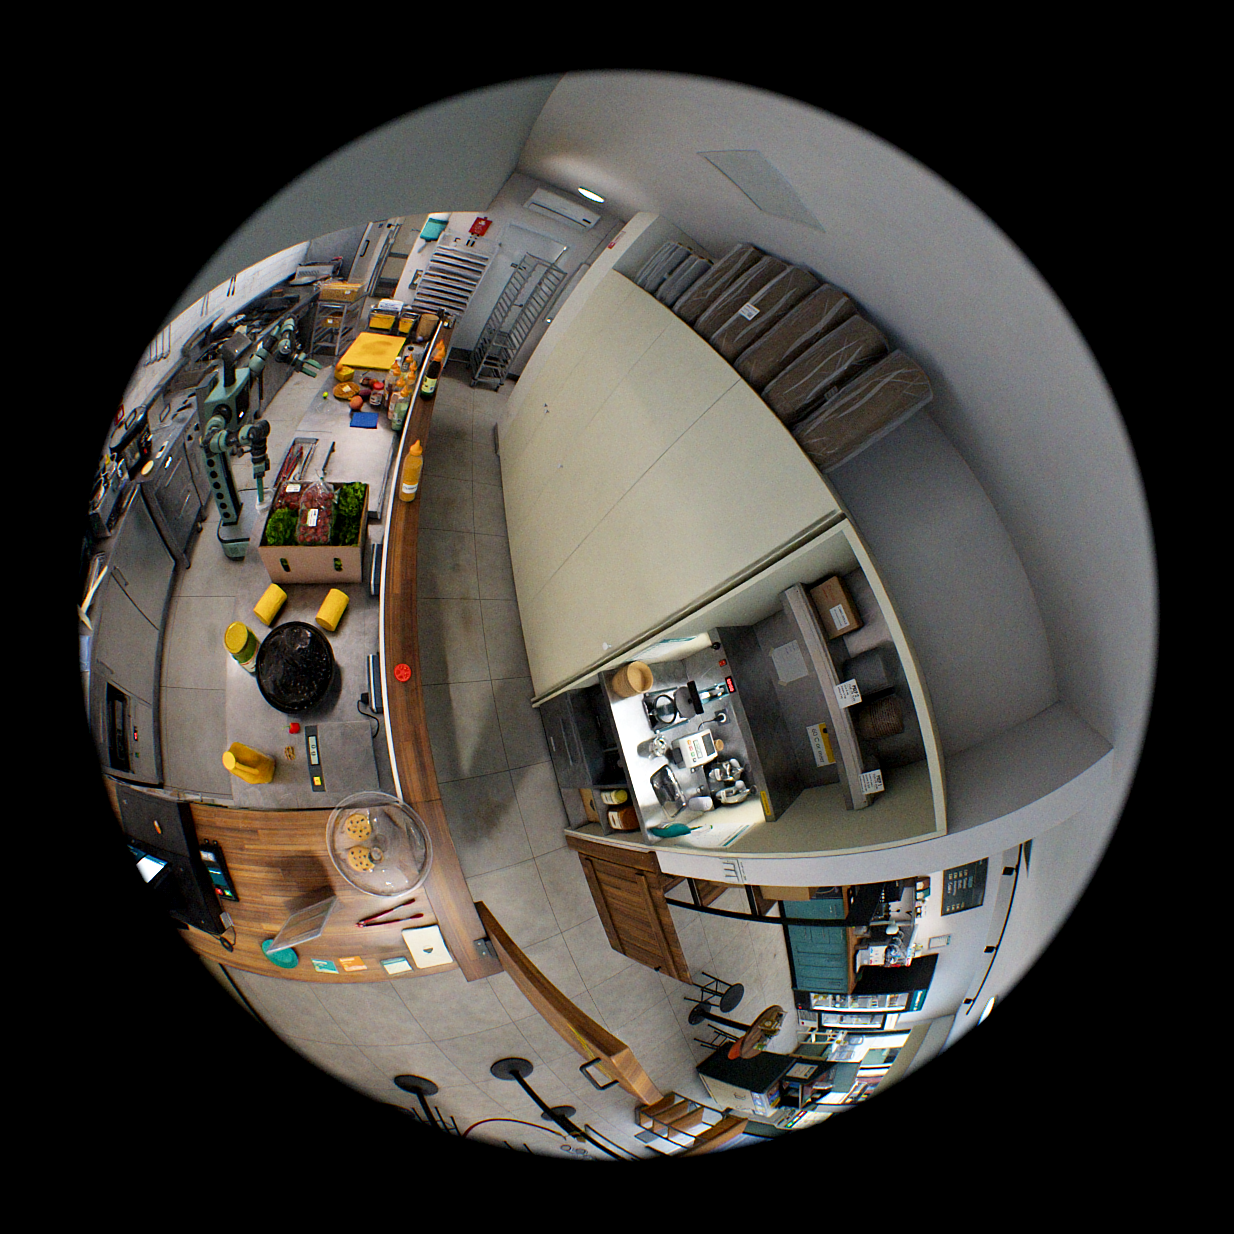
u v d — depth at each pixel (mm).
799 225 407
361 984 587
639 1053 995
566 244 2112
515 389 2703
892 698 876
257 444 516
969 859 335
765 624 1492
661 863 1203
